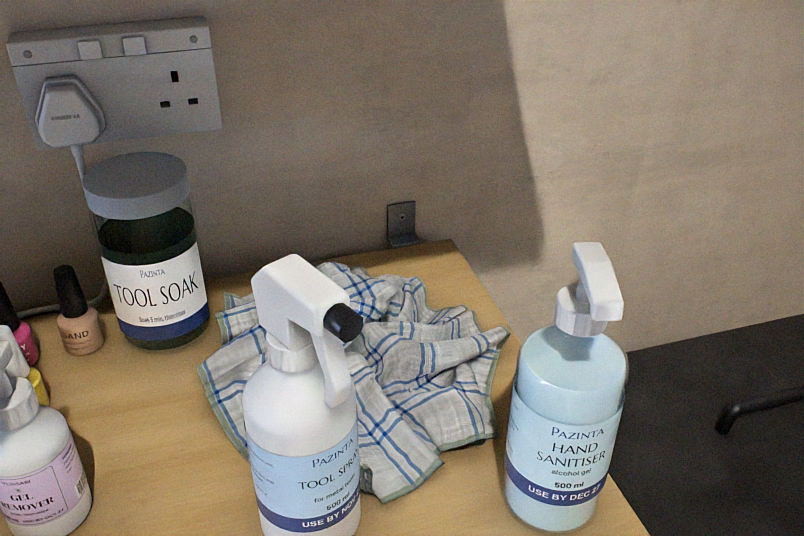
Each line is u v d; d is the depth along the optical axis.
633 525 0.509
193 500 0.524
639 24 0.751
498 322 0.684
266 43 0.653
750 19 0.786
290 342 0.405
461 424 0.557
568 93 0.770
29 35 0.579
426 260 0.765
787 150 0.903
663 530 0.676
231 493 0.529
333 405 0.407
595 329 0.427
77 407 0.596
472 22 0.698
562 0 0.713
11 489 0.462
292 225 0.759
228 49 0.646
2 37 0.591
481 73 0.729
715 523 0.682
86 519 0.511
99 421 0.584
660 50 0.775
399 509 0.519
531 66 0.741
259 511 0.488
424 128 0.743
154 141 0.671
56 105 0.570
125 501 0.523
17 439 0.455
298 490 0.446
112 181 0.582
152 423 0.583
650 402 0.806
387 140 0.738
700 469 0.733
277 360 0.417
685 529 0.677
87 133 0.588
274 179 0.725
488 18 0.701
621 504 0.523
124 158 0.613
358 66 0.689
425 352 0.599
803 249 1.009
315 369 0.429
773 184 0.927
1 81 0.608
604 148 0.821
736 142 0.872
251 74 0.664
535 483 0.479
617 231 0.893
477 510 0.518
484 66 0.726
